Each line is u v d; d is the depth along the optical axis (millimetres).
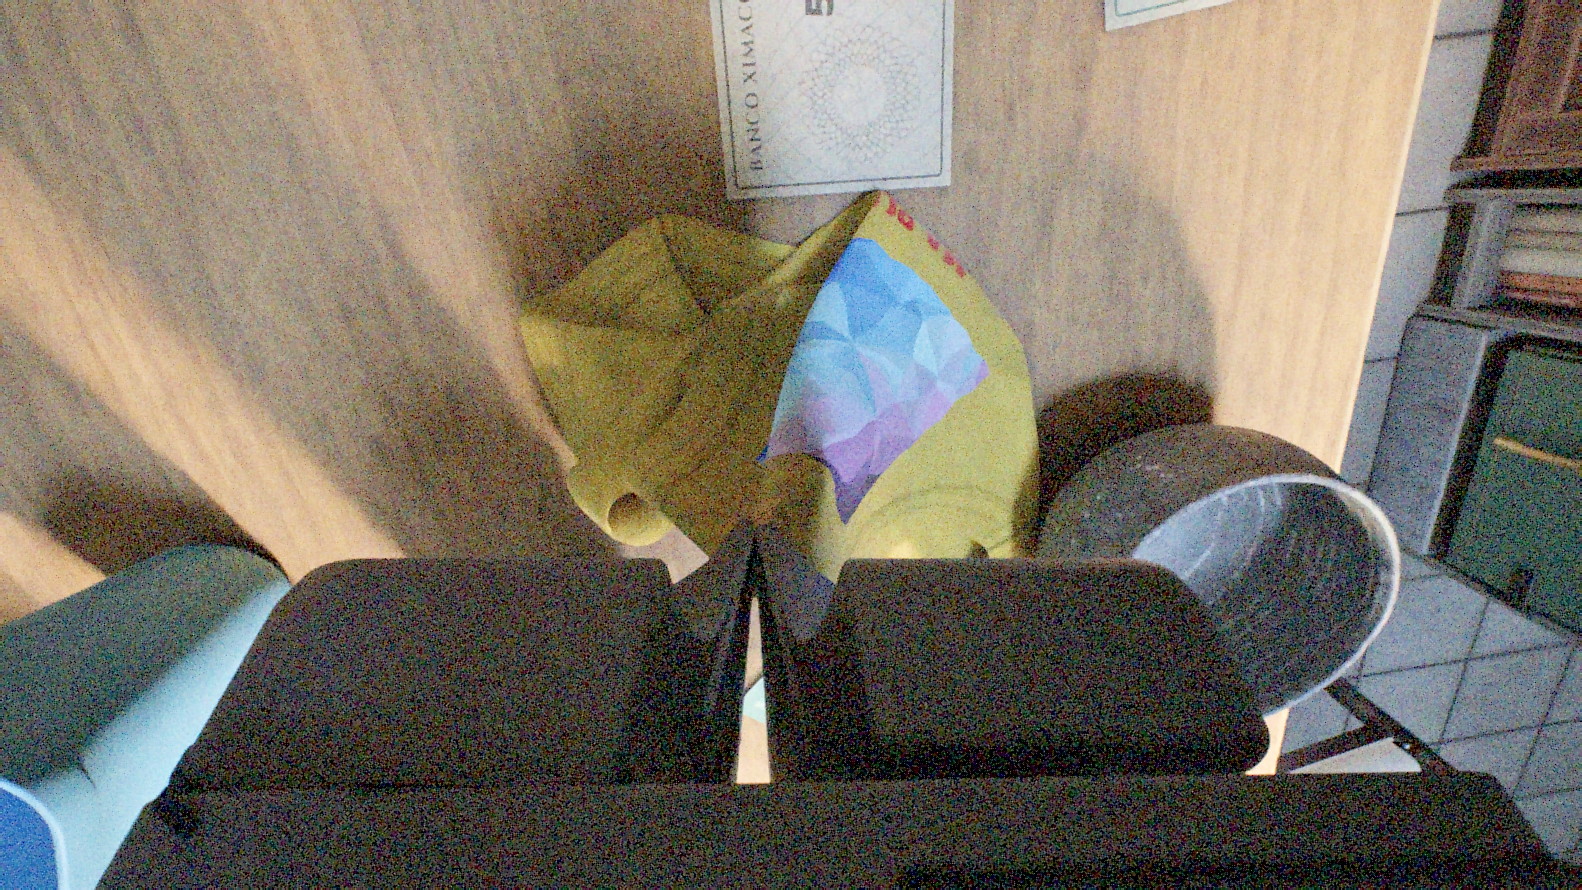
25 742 141
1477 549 1173
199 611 193
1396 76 196
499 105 181
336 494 221
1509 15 1054
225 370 203
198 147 180
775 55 181
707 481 173
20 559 221
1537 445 1056
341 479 219
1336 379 233
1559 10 967
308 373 205
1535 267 1083
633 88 182
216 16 169
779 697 79
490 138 184
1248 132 199
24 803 179
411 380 208
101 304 193
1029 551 228
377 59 175
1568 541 1034
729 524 158
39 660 159
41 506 215
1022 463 219
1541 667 1634
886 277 181
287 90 176
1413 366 1250
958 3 180
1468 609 1543
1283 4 186
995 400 211
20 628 167
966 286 195
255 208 186
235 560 215
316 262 193
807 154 190
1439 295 1227
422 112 181
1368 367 1284
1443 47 1074
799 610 83
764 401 188
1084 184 201
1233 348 225
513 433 217
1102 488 190
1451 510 1252
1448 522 1253
